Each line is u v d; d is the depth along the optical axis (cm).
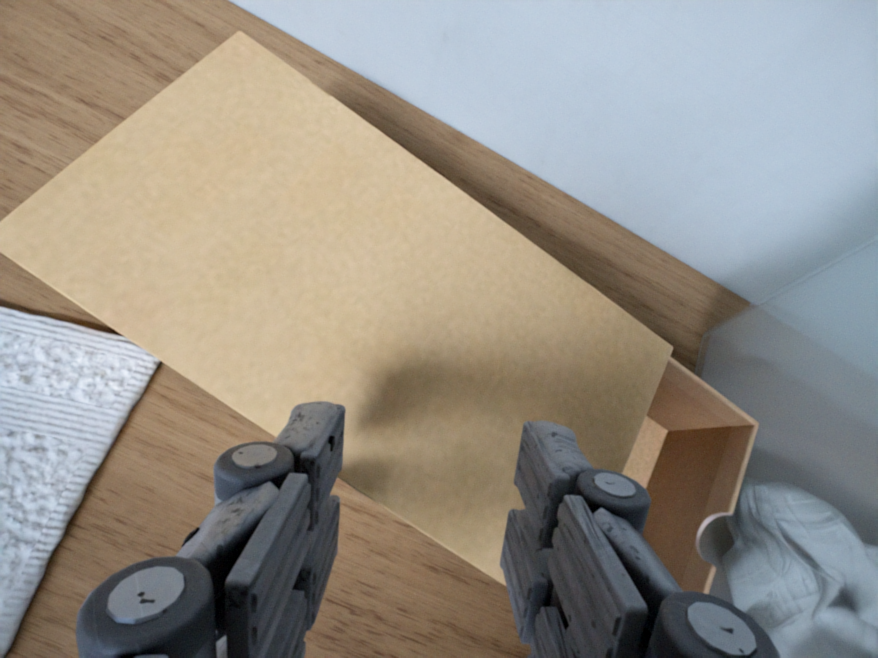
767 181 21.4
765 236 24.2
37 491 16.2
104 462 17.4
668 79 19.1
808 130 18.5
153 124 15.1
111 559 16.6
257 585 6.1
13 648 15.2
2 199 18.9
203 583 5.7
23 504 16.0
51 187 13.7
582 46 19.4
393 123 25.2
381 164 17.1
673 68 18.7
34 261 13.0
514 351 16.6
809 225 22.5
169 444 18.2
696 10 16.5
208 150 15.4
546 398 16.5
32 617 15.5
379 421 14.6
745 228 24.3
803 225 22.6
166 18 23.2
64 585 16.0
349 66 25.6
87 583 16.2
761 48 16.7
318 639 17.7
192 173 15.0
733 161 21.2
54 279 13.0
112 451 17.6
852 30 15.0
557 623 9.1
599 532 7.8
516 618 10.9
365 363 15.0
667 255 28.1
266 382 14.0
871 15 14.5
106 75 21.5
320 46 25.1
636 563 7.2
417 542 19.7
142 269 13.8
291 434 9.9
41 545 15.8
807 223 22.4
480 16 20.0
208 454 18.4
